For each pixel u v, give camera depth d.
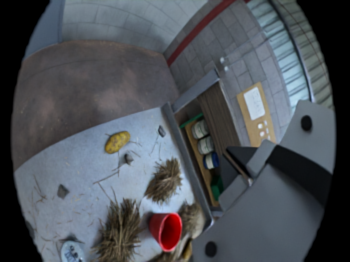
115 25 1.043
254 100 1.358
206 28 1.484
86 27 0.756
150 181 0.363
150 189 0.345
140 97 1.425
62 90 0.644
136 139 0.381
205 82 0.391
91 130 0.265
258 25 0.921
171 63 2.188
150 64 1.796
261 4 0.816
